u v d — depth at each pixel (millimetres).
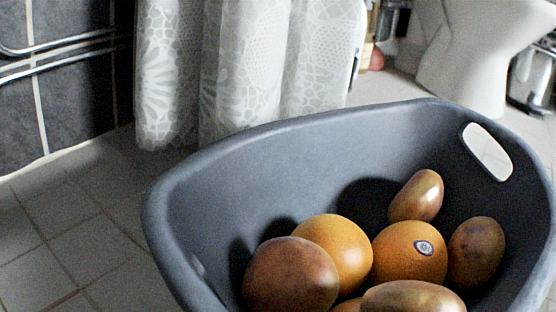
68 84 563
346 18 491
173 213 247
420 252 336
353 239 341
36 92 519
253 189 365
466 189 439
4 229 429
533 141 909
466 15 912
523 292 211
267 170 375
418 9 1150
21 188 508
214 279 271
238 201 349
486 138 873
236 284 321
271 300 282
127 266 424
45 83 526
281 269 294
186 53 514
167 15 543
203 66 518
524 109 1115
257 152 360
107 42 593
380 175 474
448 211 448
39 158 567
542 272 227
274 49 480
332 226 346
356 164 457
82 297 372
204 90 533
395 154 473
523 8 742
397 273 339
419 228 356
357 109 443
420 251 337
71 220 472
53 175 549
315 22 503
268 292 287
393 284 239
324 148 421
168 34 549
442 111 461
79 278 393
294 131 387
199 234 284
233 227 343
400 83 1131
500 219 389
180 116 619
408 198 395
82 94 594
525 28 789
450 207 448
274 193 389
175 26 483
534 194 354
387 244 355
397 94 1038
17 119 505
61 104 567
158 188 250
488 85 957
